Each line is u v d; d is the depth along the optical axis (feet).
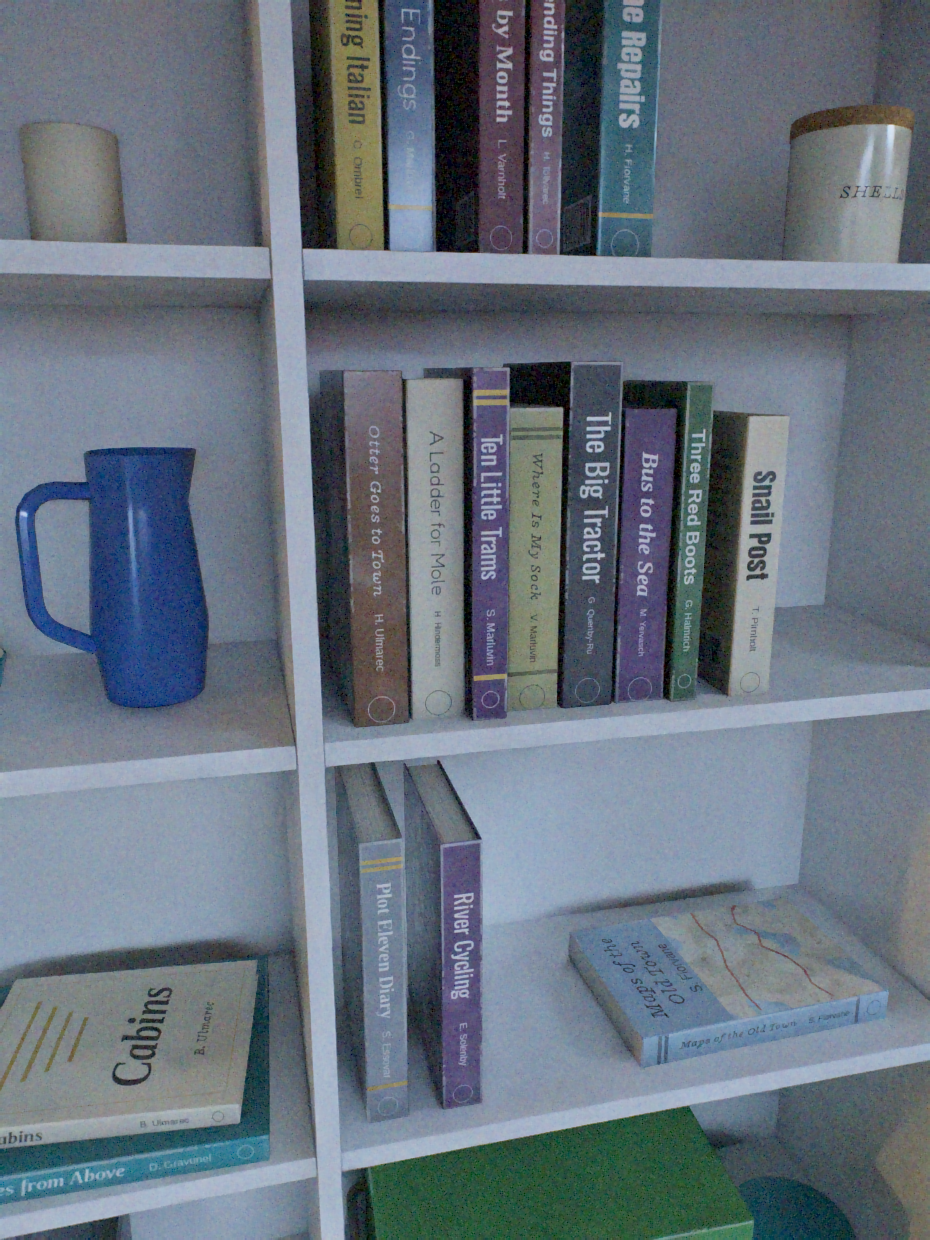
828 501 3.360
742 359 3.155
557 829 3.427
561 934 3.396
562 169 2.297
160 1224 3.438
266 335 2.356
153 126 2.595
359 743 2.191
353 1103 2.617
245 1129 2.426
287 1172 2.428
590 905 3.539
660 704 2.417
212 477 2.852
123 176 2.607
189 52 2.573
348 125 1.941
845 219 2.438
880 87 3.007
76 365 2.693
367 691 2.243
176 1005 2.807
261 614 2.987
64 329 2.664
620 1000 2.885
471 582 2.227
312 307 2.739
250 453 2.861
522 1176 3.028
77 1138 2.390
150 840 3.081
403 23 1.927
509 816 3.368
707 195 2.995
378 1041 2.488
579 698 2.388
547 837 3.425
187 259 1.862
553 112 2.007
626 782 3.447
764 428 2.306
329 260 1.923
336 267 1.930
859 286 2.206
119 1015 2.765
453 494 2.195
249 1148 2.406
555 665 2.359
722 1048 2.805
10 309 2.621
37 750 2.134
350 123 1.941
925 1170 3.119
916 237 2.890
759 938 3.199
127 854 3.075
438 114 2.330
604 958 3.091
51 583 2.819
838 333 3.213
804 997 2.898
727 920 3.303
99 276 1.854
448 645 2.282
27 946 3.072
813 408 3.259
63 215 2.025
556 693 2.380
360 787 2.677
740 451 2.337
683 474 2.287
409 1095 2.645
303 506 2.017
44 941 3.081
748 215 3.042
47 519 2.773
